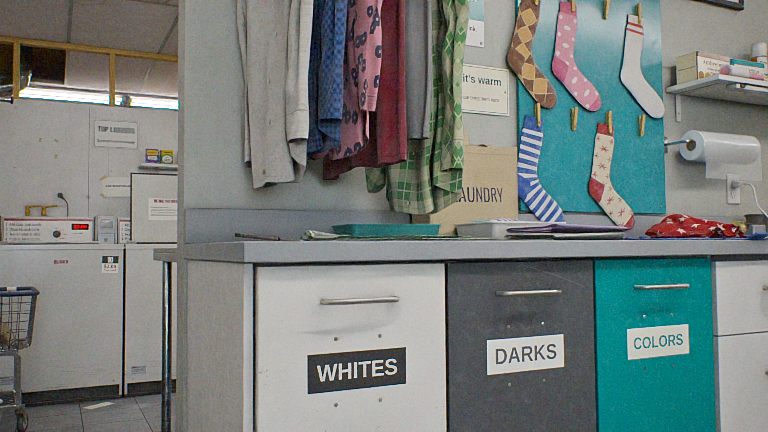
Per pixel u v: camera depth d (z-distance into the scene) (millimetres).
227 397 1288
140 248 4124
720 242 1681
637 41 2381
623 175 2336
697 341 1661
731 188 2594
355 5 1407
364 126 1437
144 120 4982
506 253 1394
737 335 1727
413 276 1321
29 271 3859
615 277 1552
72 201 4745
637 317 1577
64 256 3942
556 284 1476
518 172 2126
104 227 4425
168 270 2283
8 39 4617
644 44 2409
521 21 2163
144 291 4127
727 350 1707
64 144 4739
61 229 4465
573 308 1494
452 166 1450
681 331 1638
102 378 4002
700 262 1678
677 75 2430
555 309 1471
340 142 1378
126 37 4671
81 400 3959
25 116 4640
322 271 1238
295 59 1322
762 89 2381
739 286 1737
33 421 3514
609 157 2296
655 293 1605
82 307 3972
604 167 2281
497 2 2152
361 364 1264
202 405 1502
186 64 1715
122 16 4251
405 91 1482
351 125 1443
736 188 2607
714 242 1671
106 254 4042
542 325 1453
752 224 2503
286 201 1815
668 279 1626
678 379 1626
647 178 2386
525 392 1426
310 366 1220
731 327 1717
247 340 1190
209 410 1434
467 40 2091
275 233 1779
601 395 1518
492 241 1382
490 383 1389
